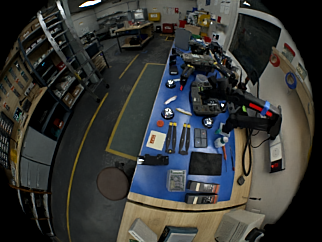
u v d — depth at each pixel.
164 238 0.234
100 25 3.860
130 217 0.336
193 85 0.674
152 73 2.029
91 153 1.252
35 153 0.693
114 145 1.305
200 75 0.747
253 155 0.425
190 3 2.187
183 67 0.786
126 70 2.175
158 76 1.964
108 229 0.662
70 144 1.321
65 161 1.165
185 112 0.613
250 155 0.424
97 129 1.443
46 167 0.883
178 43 1.090
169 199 0.386
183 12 2.827
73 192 0.914
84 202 0.859
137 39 2.566
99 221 0.722
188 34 0.877
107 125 1.469
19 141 0.394
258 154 0.377
